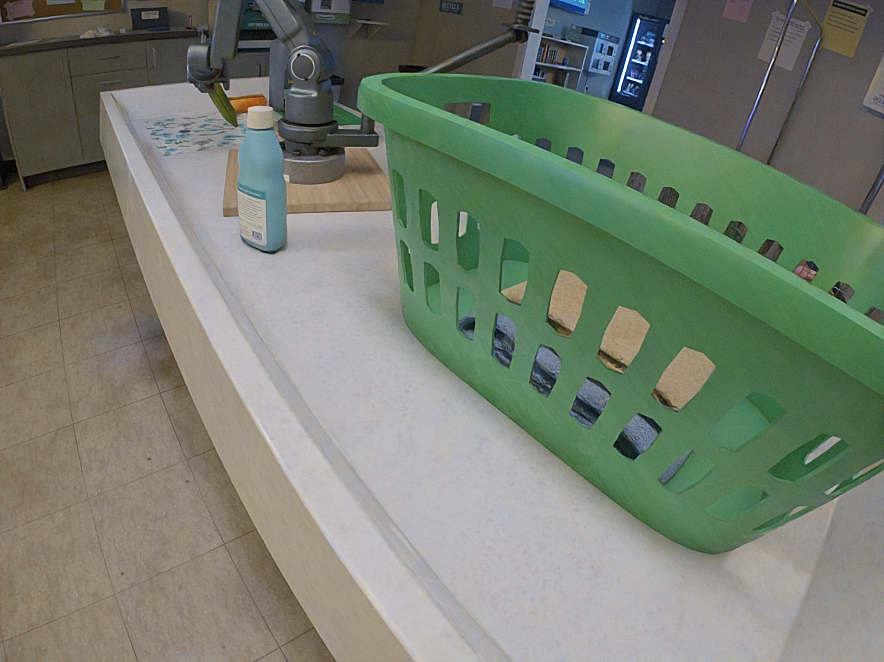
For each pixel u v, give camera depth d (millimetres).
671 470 400
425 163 377
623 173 602
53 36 2323
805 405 223
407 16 3961
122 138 748
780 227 476
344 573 248
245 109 1218
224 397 367
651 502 358
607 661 279
